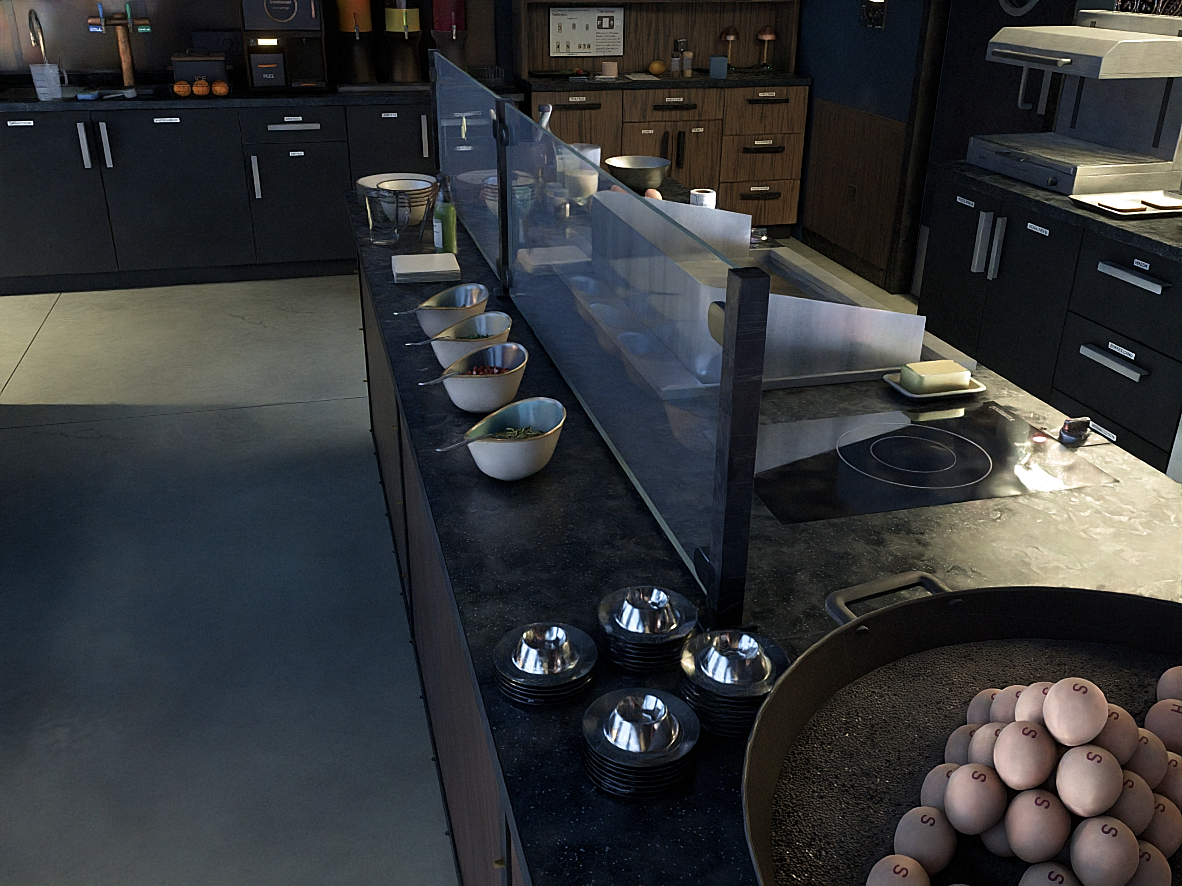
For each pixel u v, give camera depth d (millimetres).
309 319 4941
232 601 2835
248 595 2862
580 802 952
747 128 5982
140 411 3962
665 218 1258
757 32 6249
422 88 5421
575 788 967
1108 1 3807
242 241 5331
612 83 5667
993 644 1086
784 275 2517
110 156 4993
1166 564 1332
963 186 3674
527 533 1382
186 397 4087
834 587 1274
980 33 4645
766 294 1038
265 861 2041
